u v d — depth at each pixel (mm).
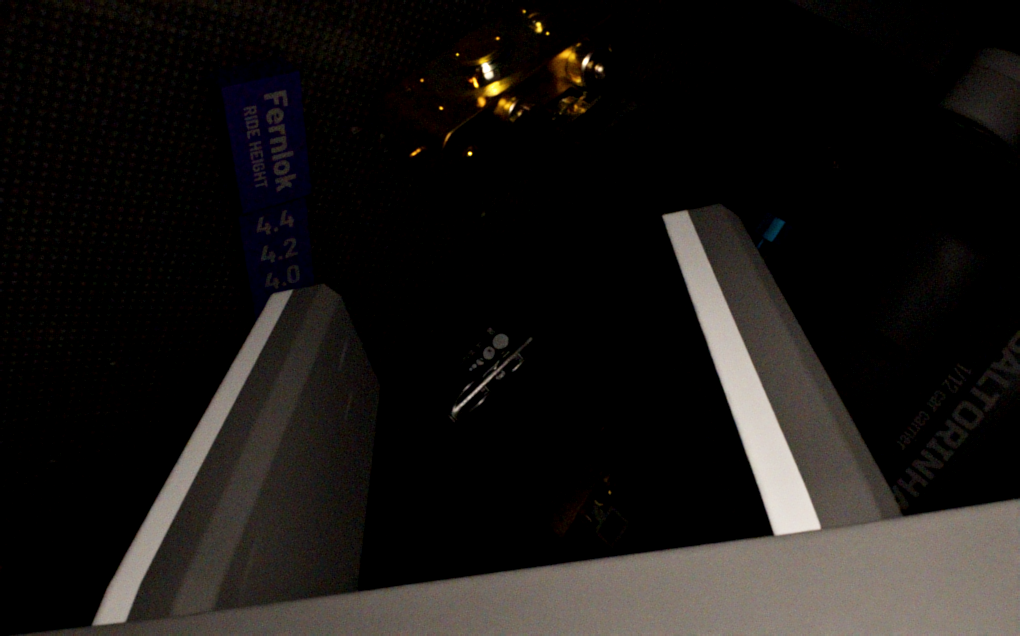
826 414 61
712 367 72
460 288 237
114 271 167
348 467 97
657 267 242
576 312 236
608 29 173
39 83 137
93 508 202
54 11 132
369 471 104
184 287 180
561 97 174
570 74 171
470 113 163
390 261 213
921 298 361
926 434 358
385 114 177
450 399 228
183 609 61
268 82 154
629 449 308
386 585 318
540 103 172
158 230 168
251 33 155
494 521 342
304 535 81
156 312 179
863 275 379
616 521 429
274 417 81
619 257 238
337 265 203
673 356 339
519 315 235
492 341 232
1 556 193
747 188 304
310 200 186
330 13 162
